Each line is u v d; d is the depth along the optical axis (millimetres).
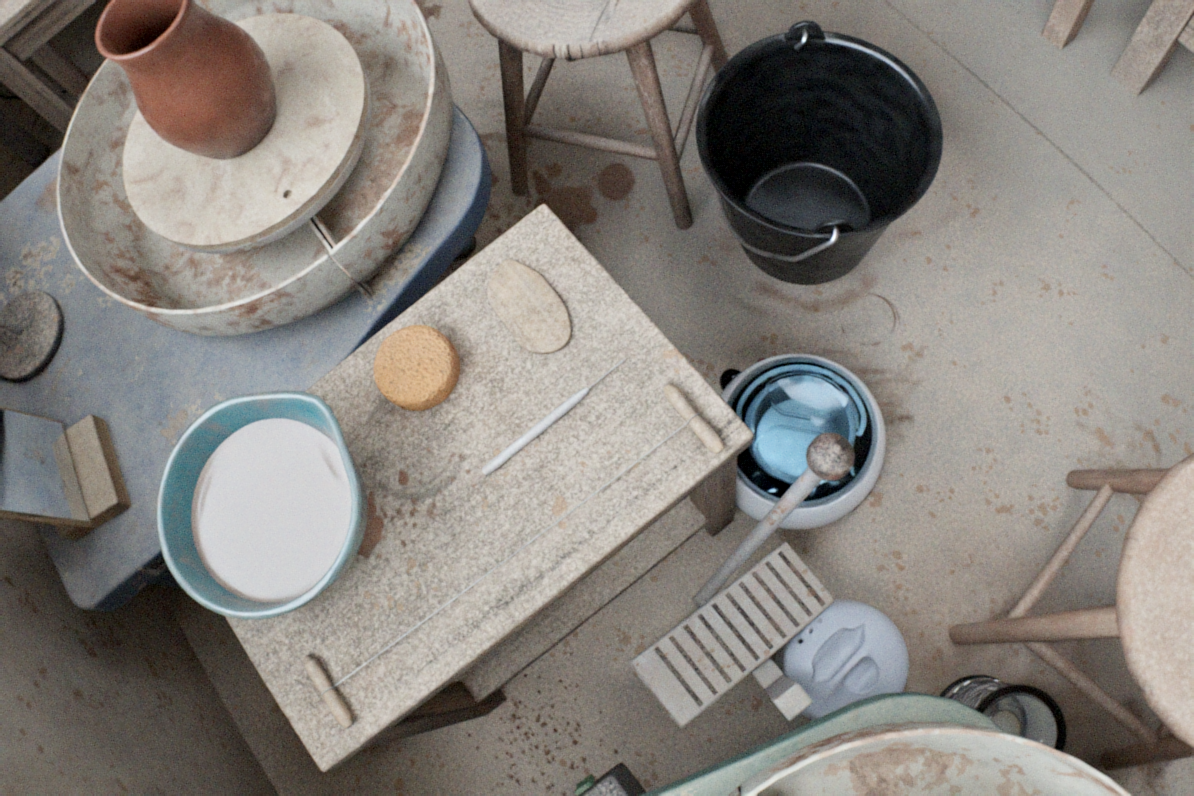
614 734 1146
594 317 769
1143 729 882
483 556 722
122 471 937
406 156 990
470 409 762
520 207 1405
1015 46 1352
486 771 1157
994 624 988
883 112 1154
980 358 1214
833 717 752
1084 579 1100
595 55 980
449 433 759
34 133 1662
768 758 747
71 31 1738
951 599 1125
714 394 731
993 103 1327
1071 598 1096
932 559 1145
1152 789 1001
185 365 963
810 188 1324
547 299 774
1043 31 1340
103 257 957
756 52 1119
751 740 1115
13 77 1125
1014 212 1269
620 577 1062
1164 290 1194
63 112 1230
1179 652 665
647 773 1124
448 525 735
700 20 1217
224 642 1271
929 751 717
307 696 710
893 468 1190
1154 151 1259
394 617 718
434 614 714
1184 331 1171
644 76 1060
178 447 689
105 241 975
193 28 747
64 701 915
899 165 1166
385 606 722
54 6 1096
